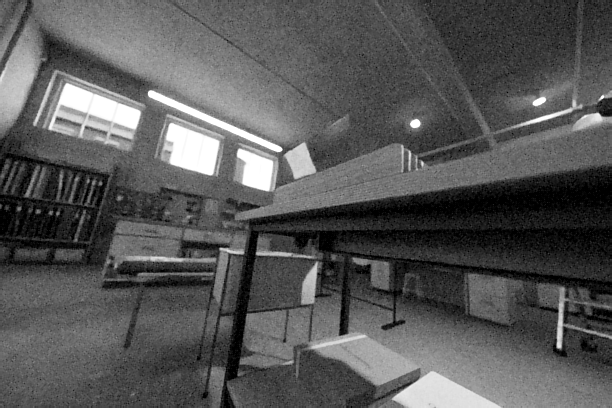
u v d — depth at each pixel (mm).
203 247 3381
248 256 830
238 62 3746
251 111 5127
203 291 2727
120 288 2476
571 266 223
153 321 1673
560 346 1835
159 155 4773
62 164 3518
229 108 5100
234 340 769
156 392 942
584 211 180
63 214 3685
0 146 3222
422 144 5805
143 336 1422
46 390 890
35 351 1142
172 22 3155
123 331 1462
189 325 1669
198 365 1169
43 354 1124
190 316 1854
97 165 4014
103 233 3983
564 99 3807
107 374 1023
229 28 3156
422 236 357
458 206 259
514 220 215
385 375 713
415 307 3069
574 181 172
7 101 3157
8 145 3211
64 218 3689
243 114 5284
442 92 3544
